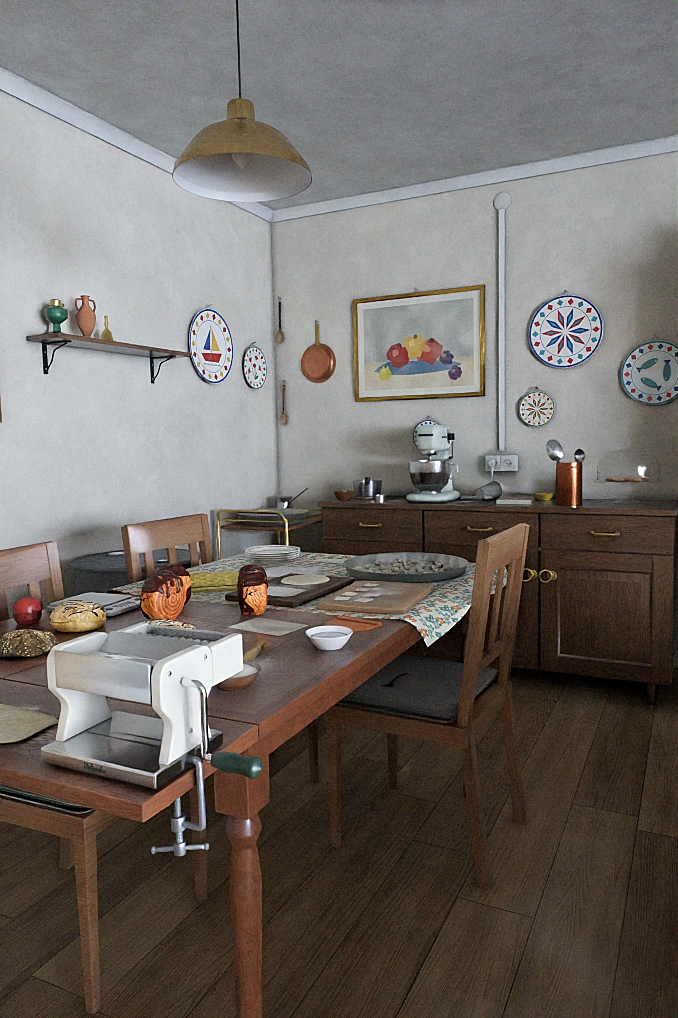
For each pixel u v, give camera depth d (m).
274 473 4.171
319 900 1.844
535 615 3.175
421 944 1.678
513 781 2.182
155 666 0.877
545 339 3.474
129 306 3.083
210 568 2.348
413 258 3.735
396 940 1.693
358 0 2.114
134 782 0.875
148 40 2.301
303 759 2.651
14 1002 1.534
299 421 4.111
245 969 1.163
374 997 1.524
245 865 1.149
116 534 3.040
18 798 1.521
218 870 1.982
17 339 2.580
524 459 3.578
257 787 1.141
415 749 2.715
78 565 2.583
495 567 1.886
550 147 3.228
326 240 3.940
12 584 1.815
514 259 3.515
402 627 1.583
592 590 3.062
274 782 2.479
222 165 1.890
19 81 2.521
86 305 2.724
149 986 1.569
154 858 2.046
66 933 1.744
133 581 2.290
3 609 1.790
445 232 3.650
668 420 3.281
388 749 2.406
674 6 2.184
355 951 1.660
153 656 0.971
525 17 2.220
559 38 2.342
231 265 3.748
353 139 3.092
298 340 4.069
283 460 4.180
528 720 2.967
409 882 1.910
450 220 3.634
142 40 2.300
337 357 3.973
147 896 1.877
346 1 2.118
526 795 2.355
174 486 3.372
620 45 2.394
